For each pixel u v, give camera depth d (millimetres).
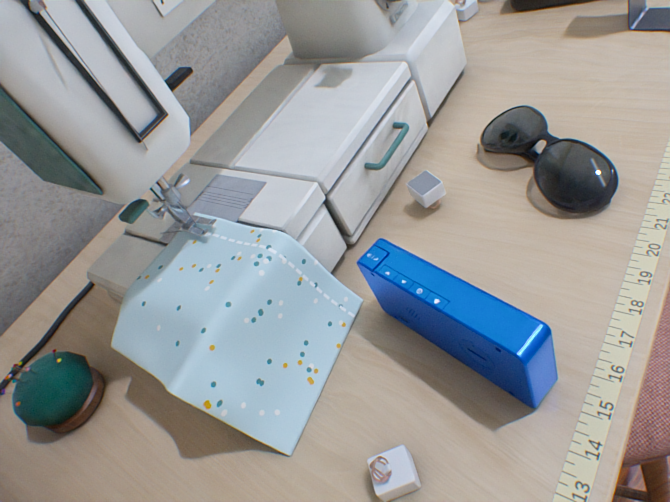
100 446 408
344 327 392
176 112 328
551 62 520
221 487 347
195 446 376
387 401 344
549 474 281
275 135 456
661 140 404
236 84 794
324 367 375
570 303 342
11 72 250
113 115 293
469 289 297
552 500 272
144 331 362
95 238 621
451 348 334
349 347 383
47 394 403
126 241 432
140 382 438
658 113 423
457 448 307
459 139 494
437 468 304
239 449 361
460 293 298
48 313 554
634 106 438
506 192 427
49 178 336
